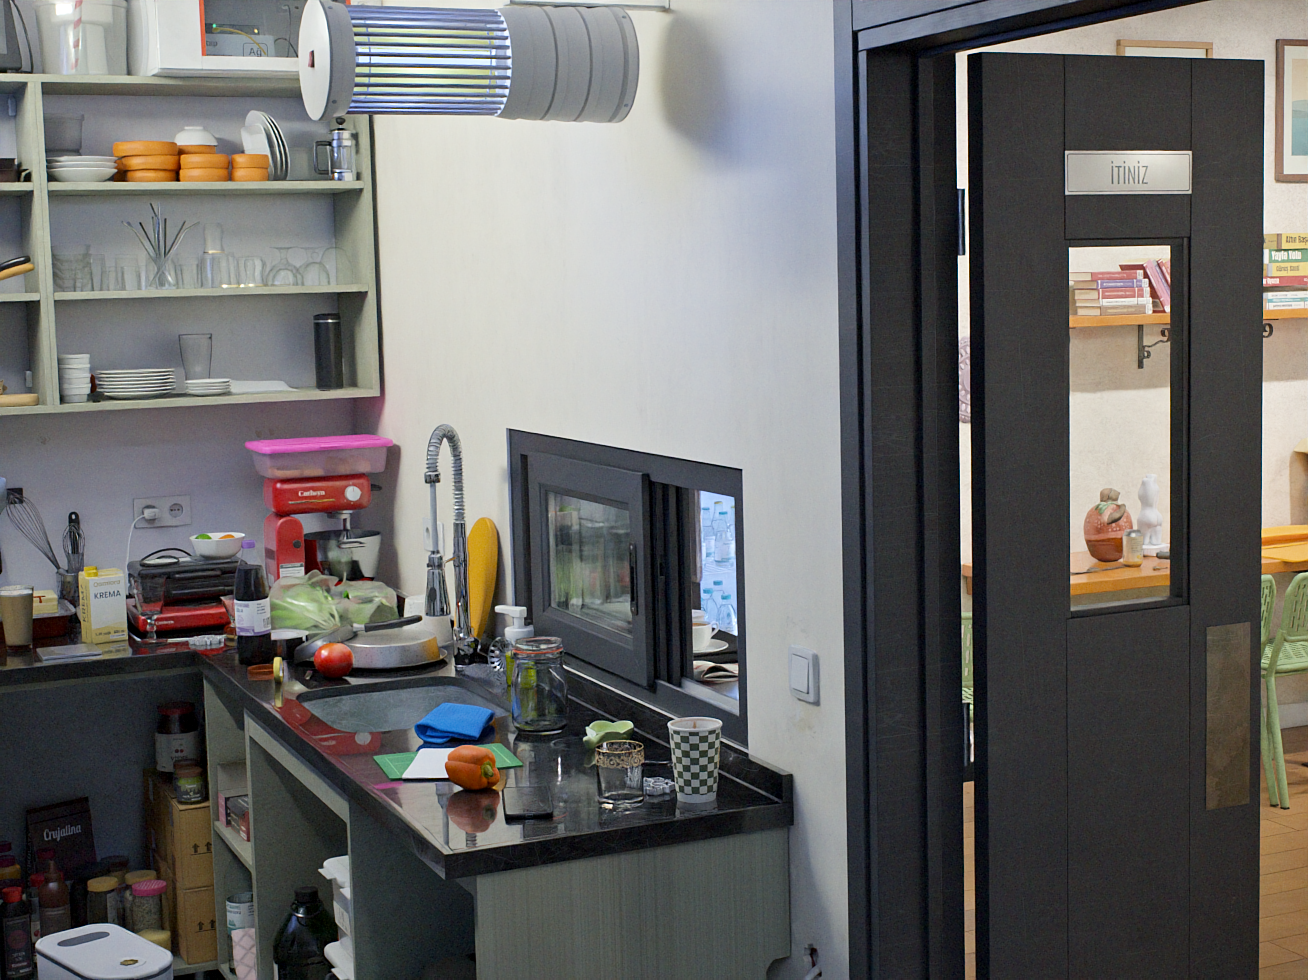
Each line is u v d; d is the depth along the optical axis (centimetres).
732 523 623.5
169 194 517.8
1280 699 736.0
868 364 288.5
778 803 319.1
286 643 450.9
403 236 494.2
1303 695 740.5
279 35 529.4
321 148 536.8
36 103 474.7
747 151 319.6
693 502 555.2
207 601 498.5
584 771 343.0
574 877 306.6
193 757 498.9
